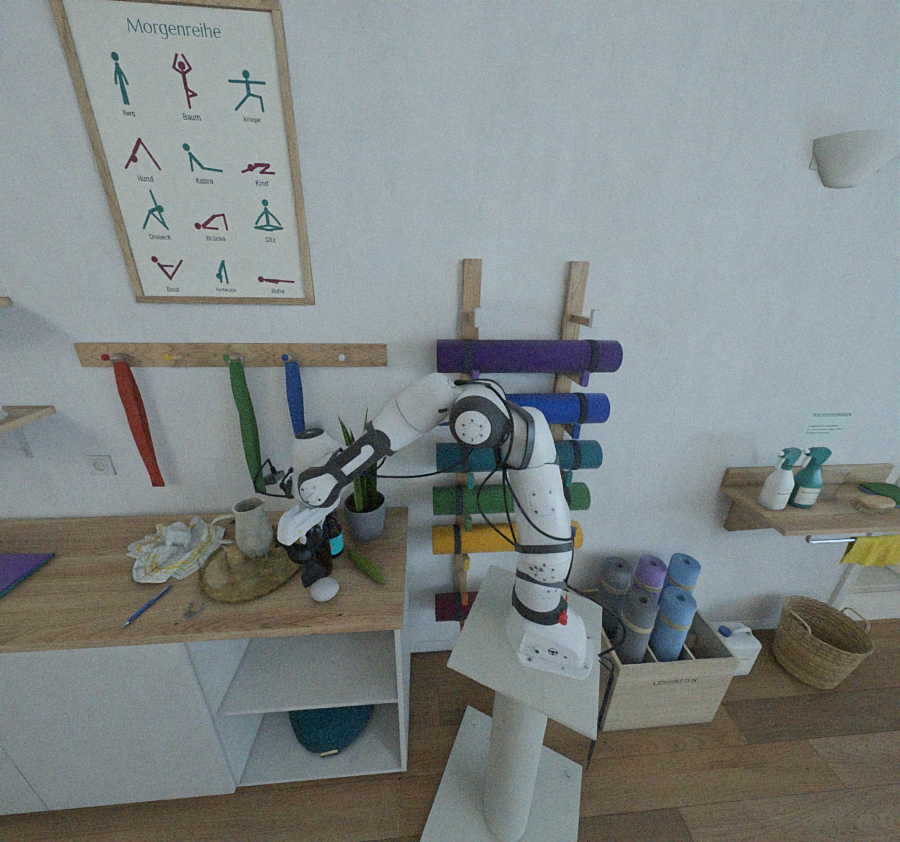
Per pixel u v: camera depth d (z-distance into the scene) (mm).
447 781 1305
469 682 1633
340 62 934
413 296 1161
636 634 1331
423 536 1520
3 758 1055
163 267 1066
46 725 1017
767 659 1758
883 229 1203
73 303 1089
